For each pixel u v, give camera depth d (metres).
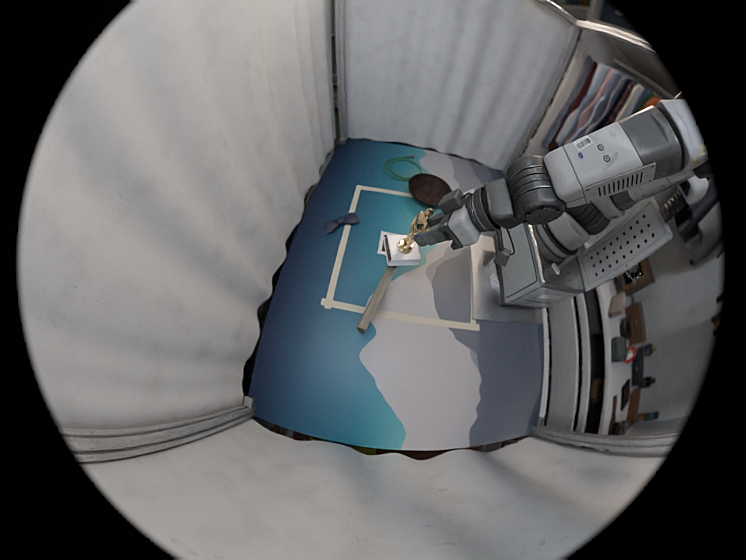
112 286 0.100
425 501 0.169
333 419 0.414
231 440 0.246
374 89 0.683
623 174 0.072
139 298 0.145
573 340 0.534
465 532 0.075
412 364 0.489
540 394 0.422
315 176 0.739
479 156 0.890
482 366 0.482
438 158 0.889
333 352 0.496
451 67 0.521
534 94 0.468
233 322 0.383
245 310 0.465
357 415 0.422
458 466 0.283
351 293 0.572
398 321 0.541
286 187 0.531
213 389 0.309
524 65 0.379
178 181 0.194
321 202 0.720
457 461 0.306
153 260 0.180
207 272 0.311
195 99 0.152
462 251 0.650
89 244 0.063
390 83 0.646
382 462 0.329
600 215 0.230
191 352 0.256
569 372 0.496
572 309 0.584
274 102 0.360
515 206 0.204
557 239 0.345
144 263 0.159
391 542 0.078
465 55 0.447
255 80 0.251
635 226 0.166
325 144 0.818
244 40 0.160
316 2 0.244
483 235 0.675
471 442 0.376
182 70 0.100
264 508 0.101
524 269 0.411
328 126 0.755
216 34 0.106
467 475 0.236
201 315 0.279
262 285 0.501
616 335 0.351
